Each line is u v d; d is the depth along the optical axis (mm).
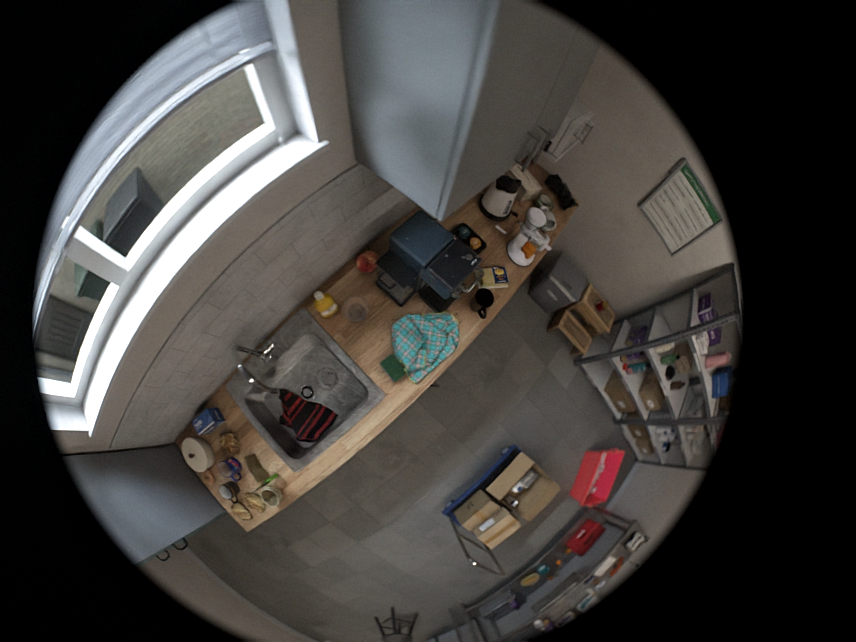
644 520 898
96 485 289
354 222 992
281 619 1224
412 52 258
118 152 182
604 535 1241
